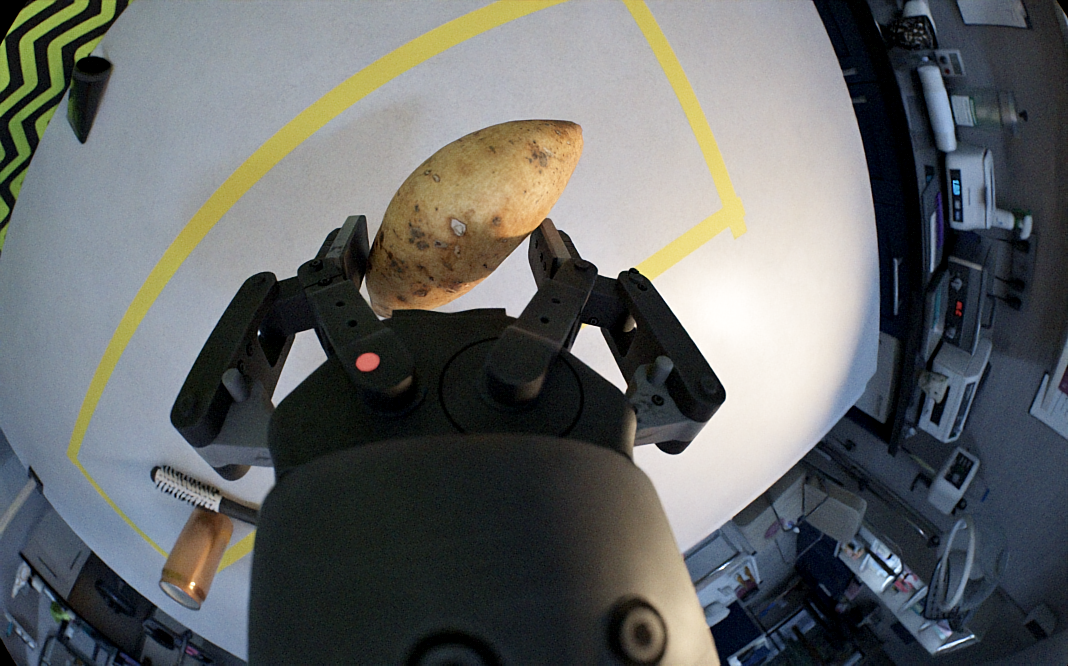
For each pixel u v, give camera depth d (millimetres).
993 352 615
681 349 95
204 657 691
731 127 356
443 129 292
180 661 546
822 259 471
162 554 355
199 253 260
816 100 366
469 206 109
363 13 224
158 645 795
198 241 255
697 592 958
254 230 274
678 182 367
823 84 358
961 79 324
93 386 242
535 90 297
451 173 107
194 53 175
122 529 313
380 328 76
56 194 138
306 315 99
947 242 542
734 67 327
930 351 630
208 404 56
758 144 372
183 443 317
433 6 239
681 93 328
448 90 279
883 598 1519
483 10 252
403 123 280
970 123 319
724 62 322
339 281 93
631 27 288
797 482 1495
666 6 283
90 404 244
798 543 3044
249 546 396
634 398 90
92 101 116
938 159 431
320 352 336
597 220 362
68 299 193
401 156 292
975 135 386
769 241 429
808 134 384
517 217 117
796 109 365
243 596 433
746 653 2036
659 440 90
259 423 65
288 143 255
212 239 261
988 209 374
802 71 344
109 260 213
